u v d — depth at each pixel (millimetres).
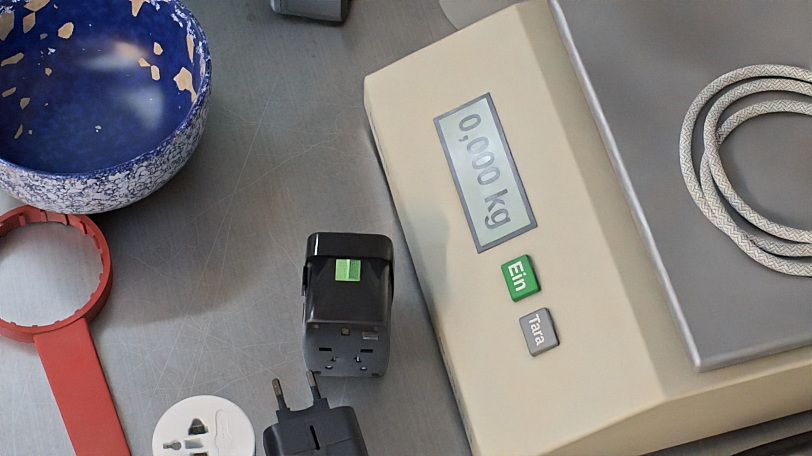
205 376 880
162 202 938
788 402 847
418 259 888
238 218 933
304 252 923
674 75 874
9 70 947
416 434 865
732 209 830
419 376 884
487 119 898
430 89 922
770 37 890
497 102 901
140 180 876
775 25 895
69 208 882
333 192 945
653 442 840
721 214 814
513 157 883
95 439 846
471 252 870
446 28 1011
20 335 879
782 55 884
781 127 858
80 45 966
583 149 871
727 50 884
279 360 886
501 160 884
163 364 883
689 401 804
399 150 914
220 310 902
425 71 928
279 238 927
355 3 1019
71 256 917
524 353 834
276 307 904
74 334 876
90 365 867
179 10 926
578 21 892
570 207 857
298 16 1012
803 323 796
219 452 762
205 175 948
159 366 882
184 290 908
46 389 873
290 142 962
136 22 956
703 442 867
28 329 876
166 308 901
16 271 911
